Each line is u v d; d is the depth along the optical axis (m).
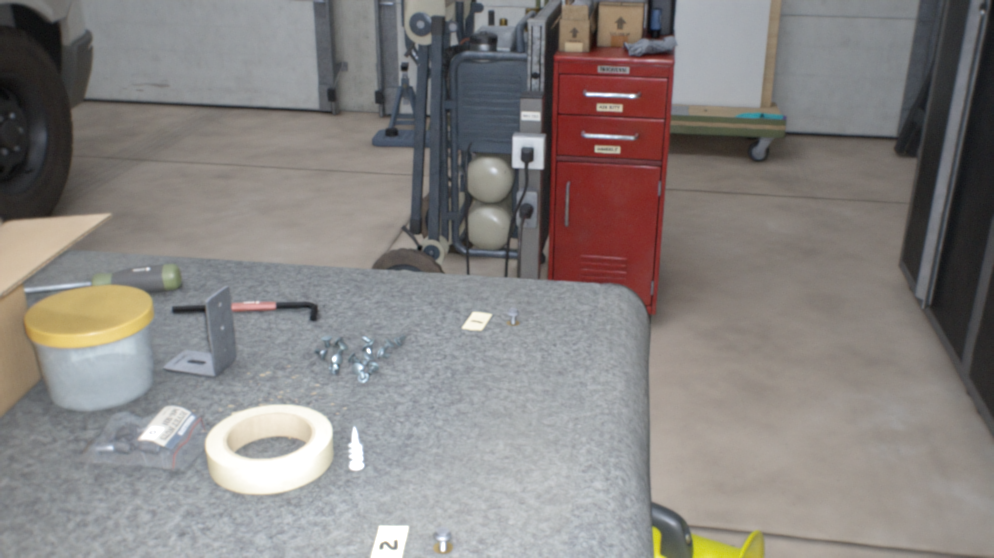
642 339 1.179
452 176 2.909
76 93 3.973
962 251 2.642
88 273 1.294
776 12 4.746
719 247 3.617
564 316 1.183
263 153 4.726
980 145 2.557
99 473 0.874
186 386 1.019
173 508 0.827
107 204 4.011
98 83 5.642
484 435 0.936
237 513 0.822
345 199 4.094
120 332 0.947
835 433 2.440
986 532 2.082
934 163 2.964
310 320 1.167
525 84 2.812
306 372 1.049
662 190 2.800
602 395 1.006
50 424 0.948
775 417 2.508
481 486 0.860
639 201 2.821
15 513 0.819
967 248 2.602
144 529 0.801
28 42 3.562
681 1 4.792
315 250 3.556
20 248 0.870
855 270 3.422
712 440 2.406
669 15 2.994
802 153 4.803
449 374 1.047
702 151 4.821
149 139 4.945
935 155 2.960
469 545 0.786
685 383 2.668
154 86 5.593
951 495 2.203
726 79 4.858
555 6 2.985
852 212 3.993
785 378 2.699
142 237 3.664
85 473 0.873
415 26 2.736
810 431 2.447
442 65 2.738
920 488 2.227
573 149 2.793
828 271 3.411
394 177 4.384
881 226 3.841
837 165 4.616
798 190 4.257
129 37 5.503
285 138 4.984
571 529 0.805
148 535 0.794
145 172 4.424
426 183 4.307
